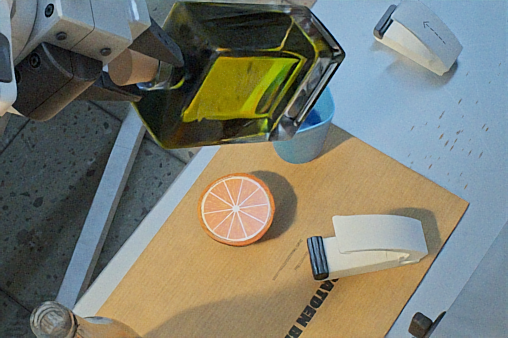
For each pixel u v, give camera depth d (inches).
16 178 83.08
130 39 24.16
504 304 26.02
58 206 81.54
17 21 23.29
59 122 84.56
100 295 41.10
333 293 39.49
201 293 40.32
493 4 43.69
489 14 43.52
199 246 41.13
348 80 43.28
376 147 41.87
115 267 41.49
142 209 80.36
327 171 41.58
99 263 79.08
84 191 81.72
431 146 41.50
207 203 40.31
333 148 41.95
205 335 39.60
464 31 43.38
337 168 41.57
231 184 40.48
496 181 40.45
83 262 73.54
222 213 40.05
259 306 39.74
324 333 38.90
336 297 39.41
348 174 41.39
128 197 80.95
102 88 26.90
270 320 39.45
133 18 24.78
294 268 40.15
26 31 23.48
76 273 73.28
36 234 80.84
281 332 39.18
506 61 42.50
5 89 21.26
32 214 81.59
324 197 41.15
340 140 42.04
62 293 72.82
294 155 40.64
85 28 23.42
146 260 41.22
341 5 44.80
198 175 42.58
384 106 42.55
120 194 76.39
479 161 40.91
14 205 82.14
